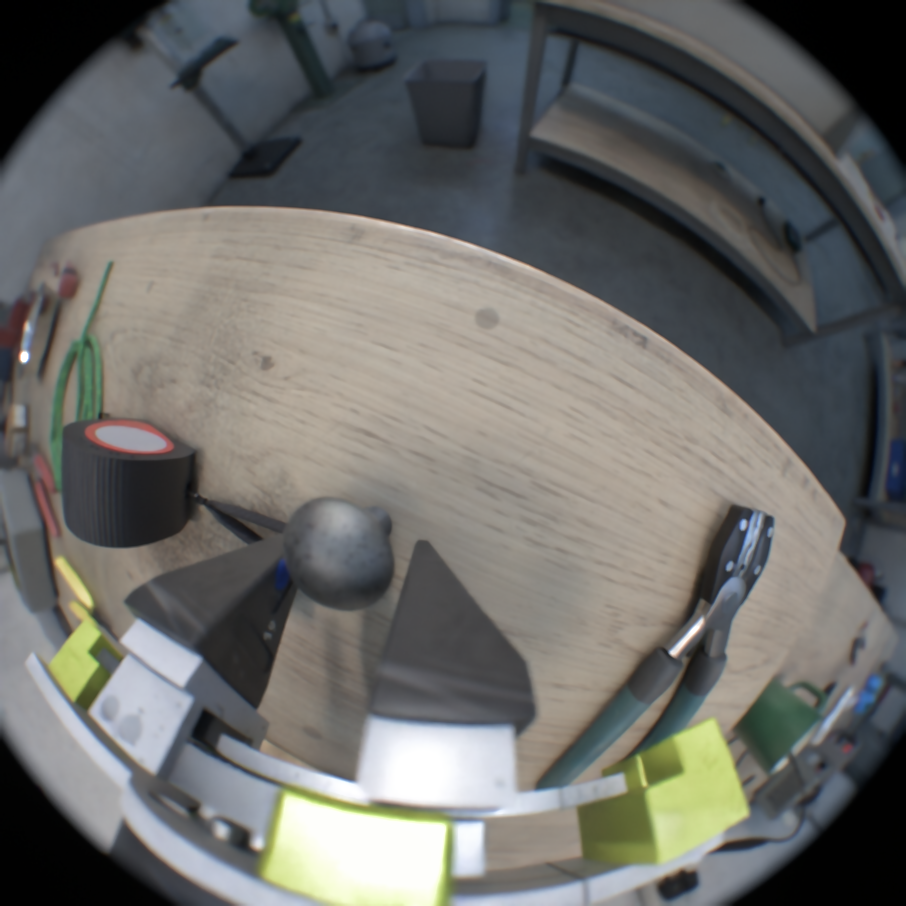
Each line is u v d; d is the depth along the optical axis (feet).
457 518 0.345
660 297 3.080
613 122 2.239
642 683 0.290
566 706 0.340
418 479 0.347
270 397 0.359
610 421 0.331
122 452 0.228
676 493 0.326
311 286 0.352
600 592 0.335
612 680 0.335
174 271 0.375
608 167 2.364
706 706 0.319
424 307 0.343
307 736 0.374
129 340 0.387
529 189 3.158
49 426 0.449
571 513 0.336
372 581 0.210
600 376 0.330
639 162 2.254
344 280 0.349
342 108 3.315
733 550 0.272
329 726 0.369
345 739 0.368
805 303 2.081
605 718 0.307
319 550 0.198
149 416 0.381
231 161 3.253
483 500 0.343
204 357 0.367
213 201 3.531
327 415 0.353
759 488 0.313
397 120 3.251
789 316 2.351
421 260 0.342
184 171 2.492
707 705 0.319
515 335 0.336
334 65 2.906
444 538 0.347
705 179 2.163
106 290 0.403
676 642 0.291
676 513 0.326
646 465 0.328
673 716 0.290
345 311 0.349
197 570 0.174
